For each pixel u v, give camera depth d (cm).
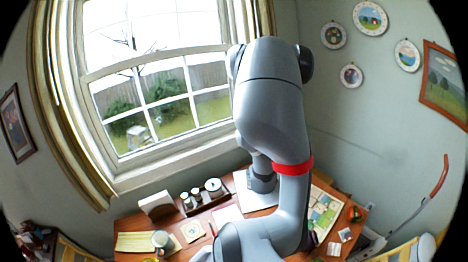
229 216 57.6
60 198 34.1
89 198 35.9
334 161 96.7
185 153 74.3
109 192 48.8
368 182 68.6
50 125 20.4
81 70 36.3
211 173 88.6
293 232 17.9
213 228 53.1
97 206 38.9
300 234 18.0
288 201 21.6
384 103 49.2
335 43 63.4
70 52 26.8
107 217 56.3
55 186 31.8
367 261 24.2
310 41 79.8
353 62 59.1
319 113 98.6
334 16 53.5
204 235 49.7
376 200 61.0
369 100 58.6
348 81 67.3
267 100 15.6
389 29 26.2
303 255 35.3
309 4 62.6
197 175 83.0
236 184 75.4
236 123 19.7
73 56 28.7
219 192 67.0
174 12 50.4
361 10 34.7
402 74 31.5
